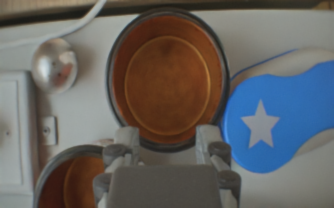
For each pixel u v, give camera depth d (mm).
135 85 333
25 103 329
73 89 353
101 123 353
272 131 271
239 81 307
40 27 353
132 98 333
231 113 265
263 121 270
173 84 333
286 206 353
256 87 270
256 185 353
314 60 295
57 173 290
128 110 319
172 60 334
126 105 320
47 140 347
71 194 332
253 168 266
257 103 270
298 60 297
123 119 259
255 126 268
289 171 354
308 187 354
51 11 382
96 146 266
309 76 280
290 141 273
